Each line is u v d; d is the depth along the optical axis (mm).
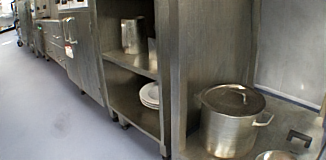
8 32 7497
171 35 582
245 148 663
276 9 998
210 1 744
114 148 995
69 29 1161
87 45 1001
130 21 860
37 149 950
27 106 1387
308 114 858
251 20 1152
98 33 917
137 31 879
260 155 583
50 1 1544
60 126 1164
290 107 944
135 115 978
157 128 878
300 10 881
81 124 1189
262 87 1229
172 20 560
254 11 967
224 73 975
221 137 653
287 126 786
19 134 1057
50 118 1243
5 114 1264
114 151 974
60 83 1776
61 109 1352
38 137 1049
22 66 2363
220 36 859
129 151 974
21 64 2455
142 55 896
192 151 743
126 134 1101
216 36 835
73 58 1249
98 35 921
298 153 620
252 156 677
